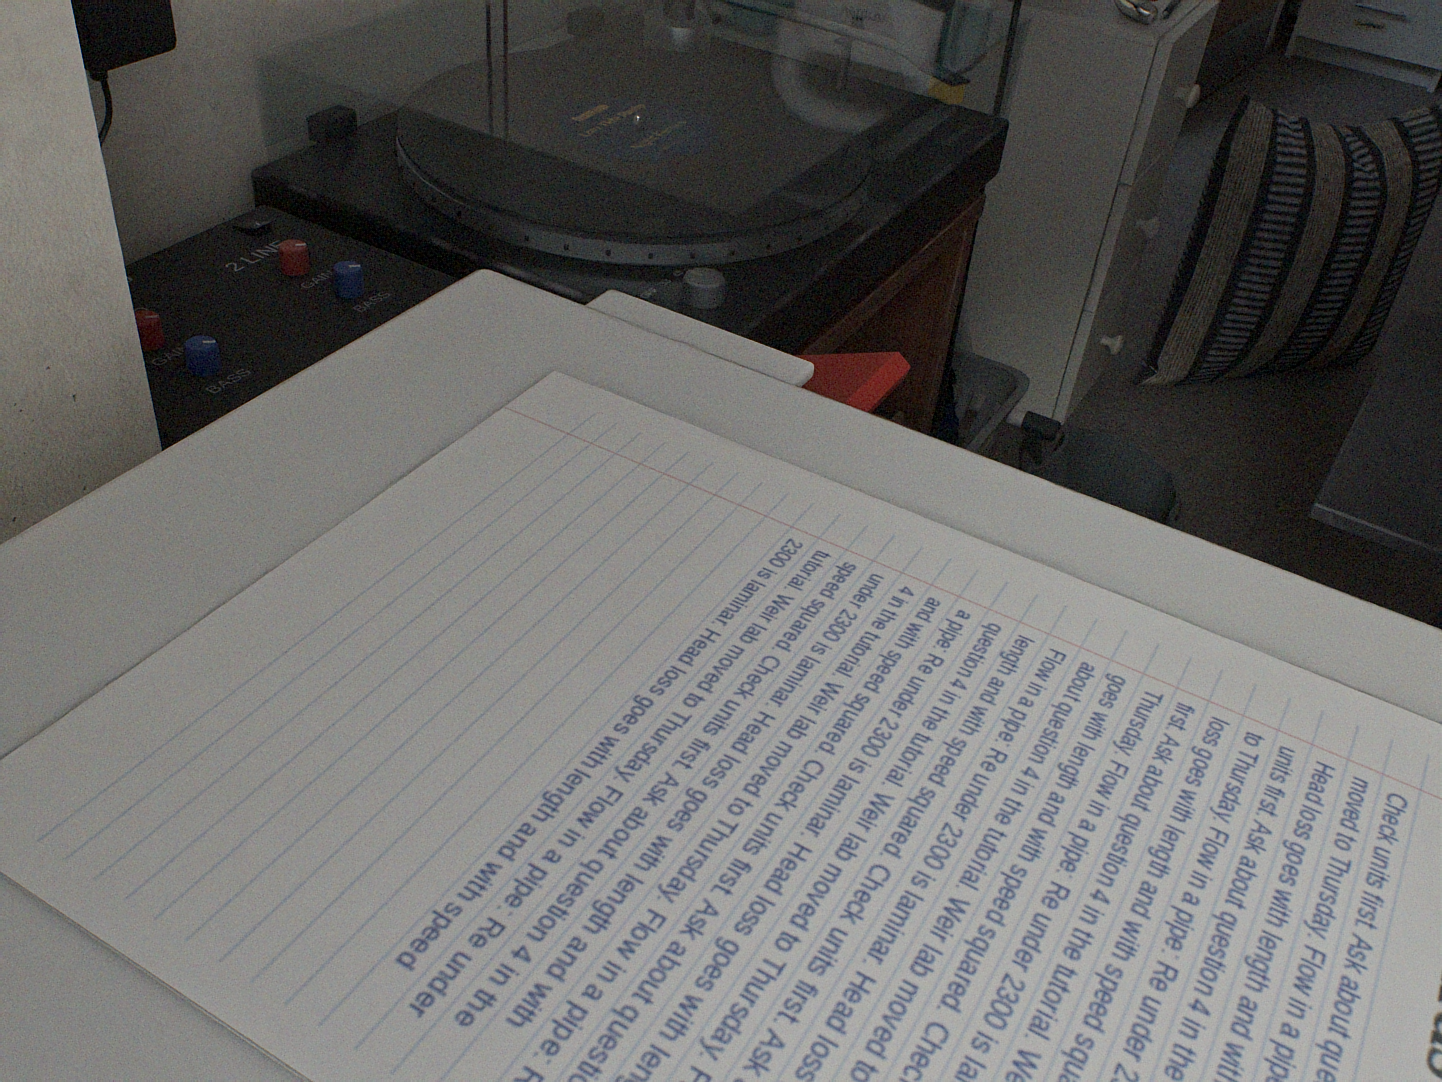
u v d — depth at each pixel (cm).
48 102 44.7
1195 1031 25.3
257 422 38.1
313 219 81.8
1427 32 351.7
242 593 32.5
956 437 185.1
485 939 25.5
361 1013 24.1
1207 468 209.2
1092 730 31.3
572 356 42.3
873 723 30.8
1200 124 326.0
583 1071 23.6
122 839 26.6
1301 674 33.3
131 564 33.1
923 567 35.4
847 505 37.2
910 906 27.0
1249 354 220.7
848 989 25.4
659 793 28.7
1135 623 34.3
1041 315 206.9
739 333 72.3
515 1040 24.0
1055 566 36.2
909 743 30.4
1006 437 211.1
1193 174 301.1
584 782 28.8
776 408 41.0
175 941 24.9
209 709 29.5
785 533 36.0
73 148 46.1
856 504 37.3
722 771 29.3
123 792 27.5
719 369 42.5
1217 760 30.8
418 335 42.5
